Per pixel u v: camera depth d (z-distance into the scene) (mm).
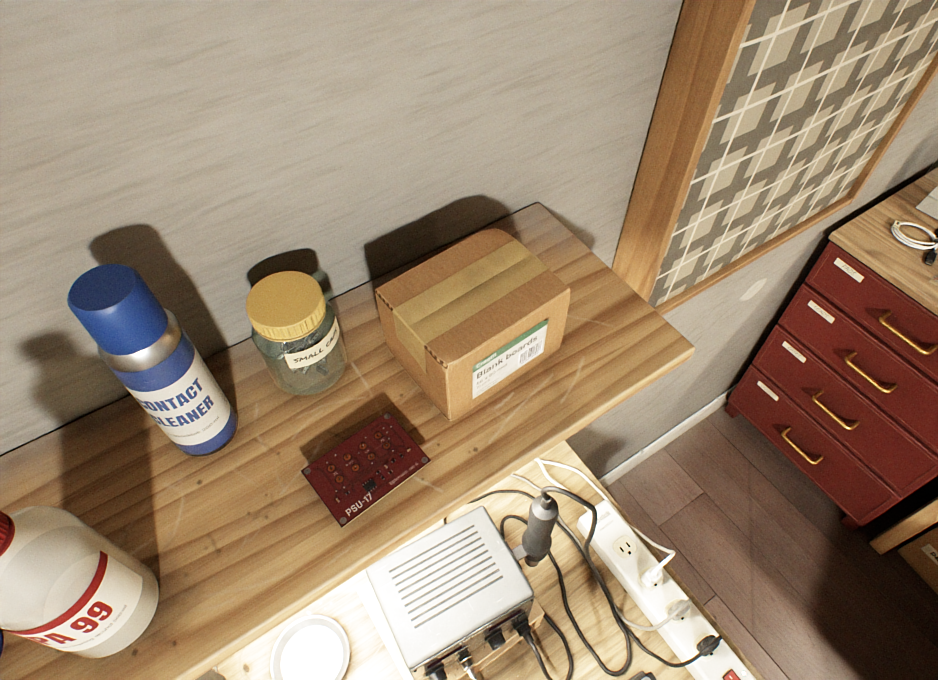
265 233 515
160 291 494
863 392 1508
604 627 909
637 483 1891
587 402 545
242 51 404
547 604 928
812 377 1623
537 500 699
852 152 997
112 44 359
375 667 877
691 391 1723
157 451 515
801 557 1763
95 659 423
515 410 540
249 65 413
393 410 539
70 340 478
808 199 1031
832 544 1785
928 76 943
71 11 338
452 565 765
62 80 357
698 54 623
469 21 487
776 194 924
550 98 600
